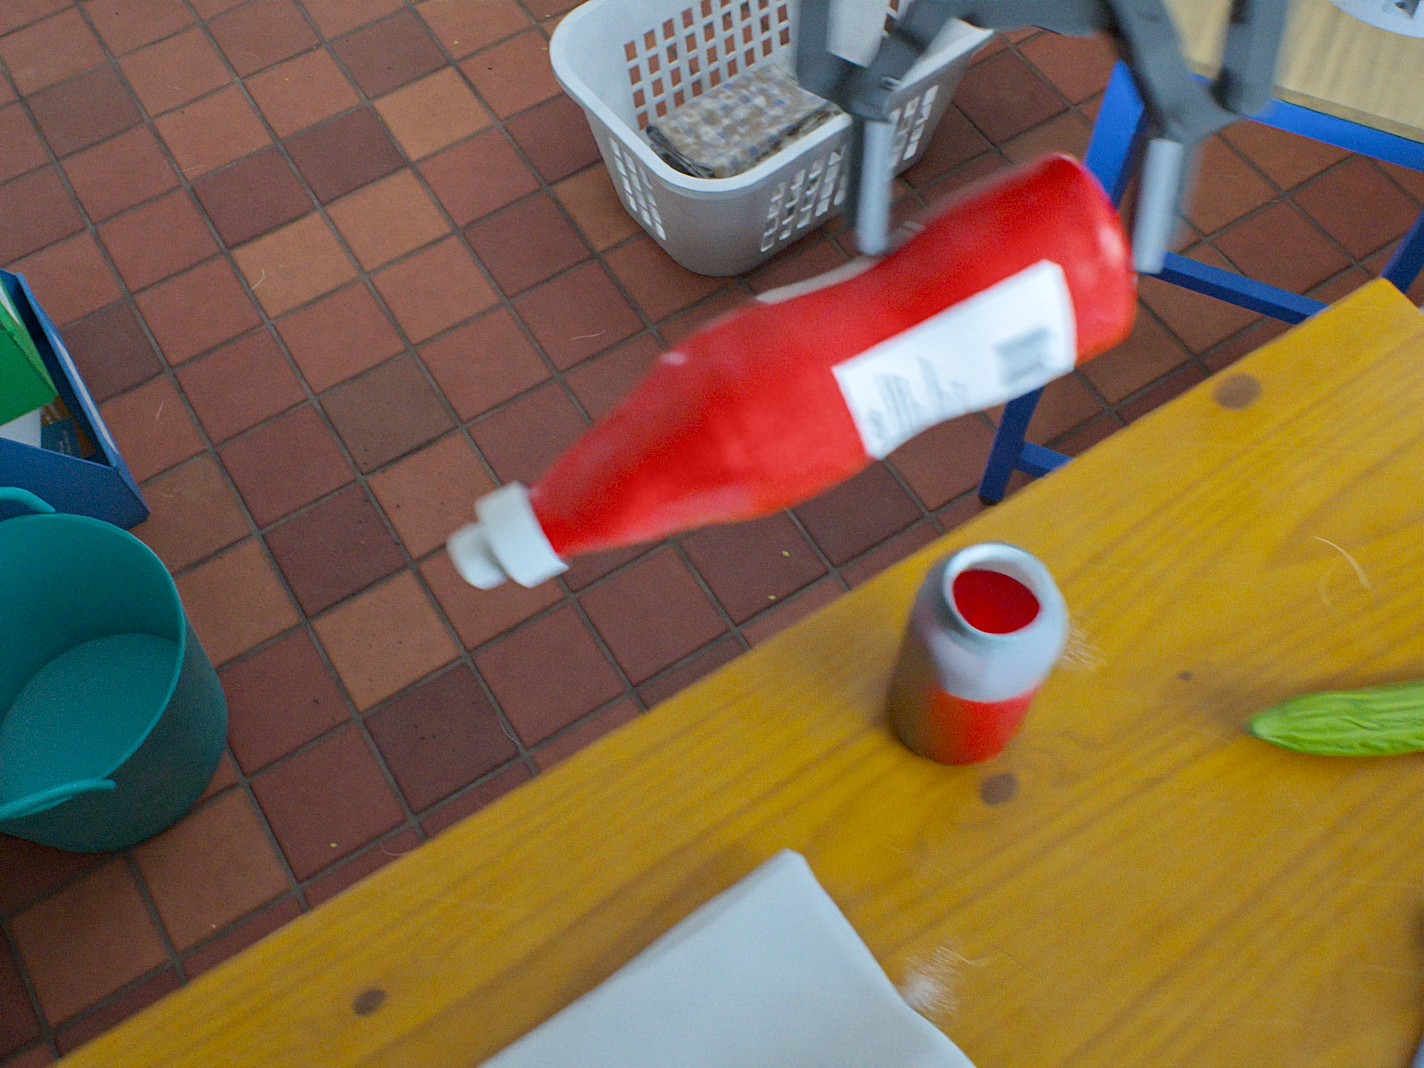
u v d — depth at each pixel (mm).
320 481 1893
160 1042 708
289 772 1708
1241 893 733
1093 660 793
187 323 2015
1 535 1585
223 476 1901
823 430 422
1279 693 782
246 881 1649
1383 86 1126
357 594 1818
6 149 2171
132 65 2247
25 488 1696
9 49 2268
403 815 1681
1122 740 771
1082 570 819
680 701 786
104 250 2081
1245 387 874
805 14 391
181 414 1945
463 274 2047
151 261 2067
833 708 783
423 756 1715
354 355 1985
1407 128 1113
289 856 1661
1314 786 758
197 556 1844
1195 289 1875
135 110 2203
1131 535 829
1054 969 717
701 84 2211
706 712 783
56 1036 1573
